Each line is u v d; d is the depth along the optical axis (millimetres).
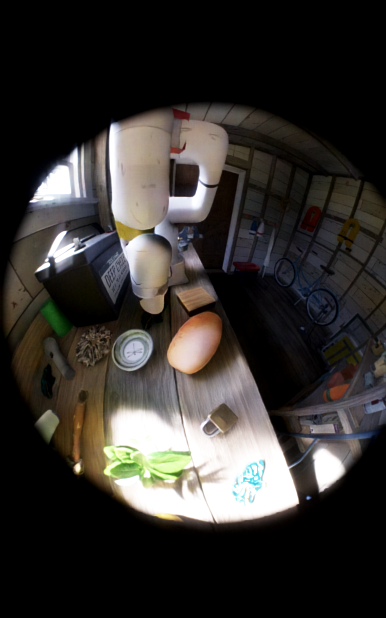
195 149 81
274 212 1575
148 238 142
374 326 704
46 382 84
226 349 250
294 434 342
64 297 147
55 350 128
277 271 2668
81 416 81
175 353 186
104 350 183
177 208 235
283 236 1991
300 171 877
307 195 1226
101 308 216
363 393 149
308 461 219
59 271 110
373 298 710
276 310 1743
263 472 73
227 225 1832
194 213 253
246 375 211
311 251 1685
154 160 56
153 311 234
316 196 1075
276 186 1184
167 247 165
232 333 282
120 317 271
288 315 1695
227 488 56
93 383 144
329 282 1464
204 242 1996
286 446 475
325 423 306
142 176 64
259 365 1087
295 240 1979
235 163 852
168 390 176
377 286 622
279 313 1707
